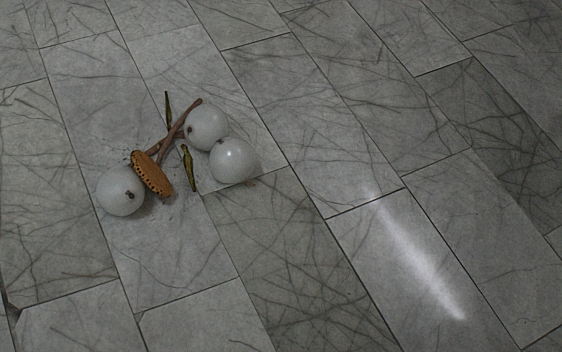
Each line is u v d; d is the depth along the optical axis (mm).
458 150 1098
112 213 984
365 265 941
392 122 1151
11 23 1355
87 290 921
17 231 994
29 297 911
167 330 874
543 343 826
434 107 1175
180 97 1202
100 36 1325
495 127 1134
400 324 867
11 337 865
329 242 974
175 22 1356
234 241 980
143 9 1387
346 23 1352
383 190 1042
